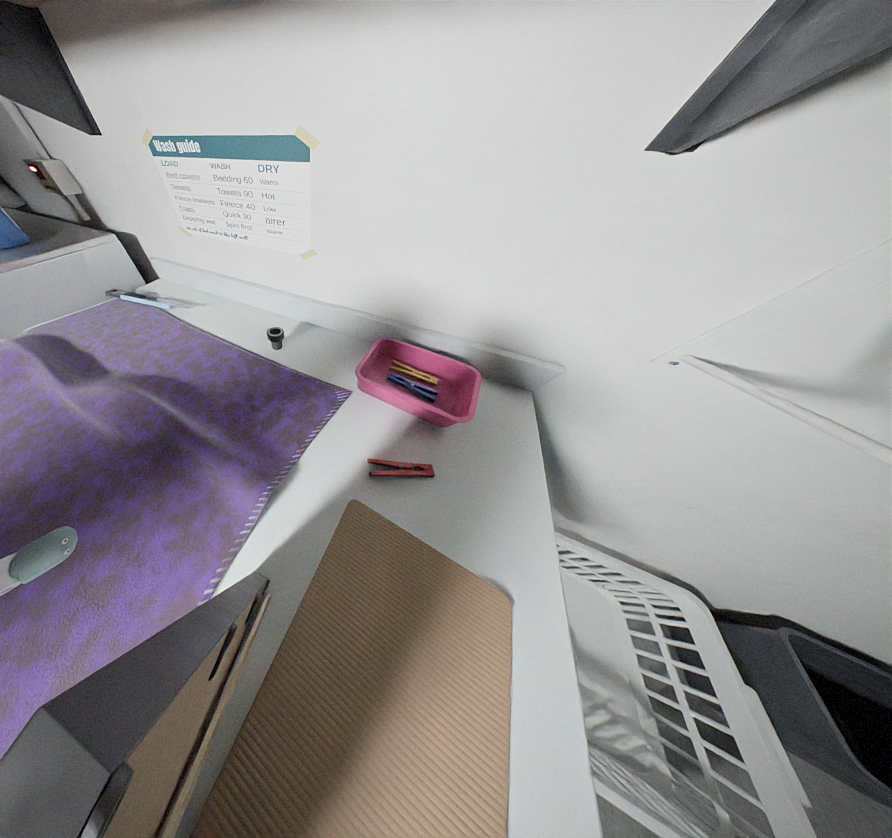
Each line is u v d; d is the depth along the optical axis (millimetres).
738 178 198
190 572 239
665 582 614
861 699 564
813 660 554
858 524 344
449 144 260
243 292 581
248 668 199
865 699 559
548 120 220
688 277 250
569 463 518
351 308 487
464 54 216
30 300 516
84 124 444
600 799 511
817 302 222
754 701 489
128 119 413
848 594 434
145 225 600
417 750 171
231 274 583
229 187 416
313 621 216
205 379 424
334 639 208
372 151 294
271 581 237
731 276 236
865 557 373
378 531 265
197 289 667
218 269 592
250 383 418
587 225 256
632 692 606
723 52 168
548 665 201
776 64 146
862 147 169
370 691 189
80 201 654
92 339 501
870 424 266
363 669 197
